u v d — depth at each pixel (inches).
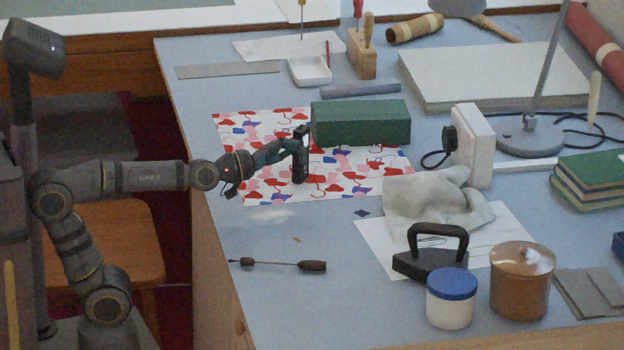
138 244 153.89
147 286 148.68
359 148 139.05
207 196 130.94
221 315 135.65
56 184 121.54
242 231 126.12
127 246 153.51
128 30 158.10
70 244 124.27
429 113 145.14
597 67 155.44
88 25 158.91
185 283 180.73
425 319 115.72
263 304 116.93
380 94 148.85
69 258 124.77
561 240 126.11
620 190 130.76
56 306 164.15
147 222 157.63
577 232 127.28
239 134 140.85
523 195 132.42
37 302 132.26
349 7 164.72
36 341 122.77
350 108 140.03
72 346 132.69
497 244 116.94
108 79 160.13
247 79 151.02
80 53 158.48
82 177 122.23
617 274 121.82
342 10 163.97
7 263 117.87
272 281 119.73
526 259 114.71
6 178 115.40
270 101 146.95
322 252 123.61
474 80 148.73
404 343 112.95
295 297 117.87
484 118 133.03
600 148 140.27
